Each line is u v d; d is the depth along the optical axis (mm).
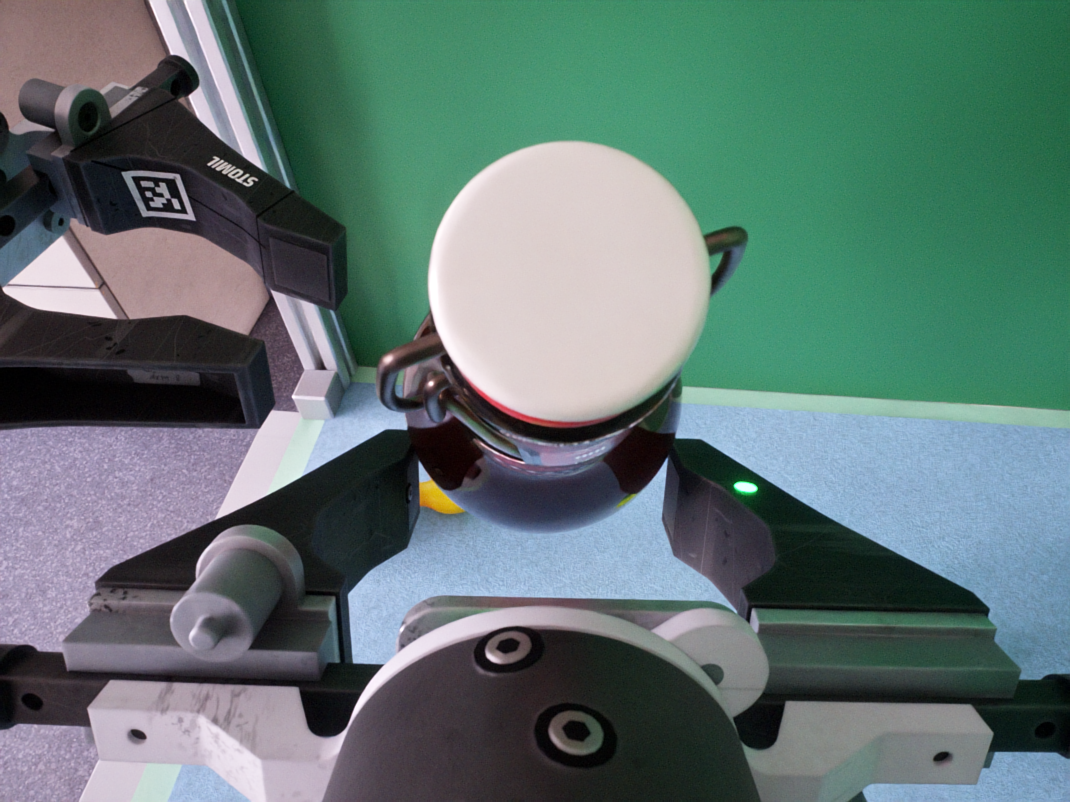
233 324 1596
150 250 1296
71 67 1079
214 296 1513
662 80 366
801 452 492
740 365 517
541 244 57
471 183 58
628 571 437
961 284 439
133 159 191
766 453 492
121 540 1303
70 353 150
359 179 435
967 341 473
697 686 86
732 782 73
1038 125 359
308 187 444
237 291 1603
